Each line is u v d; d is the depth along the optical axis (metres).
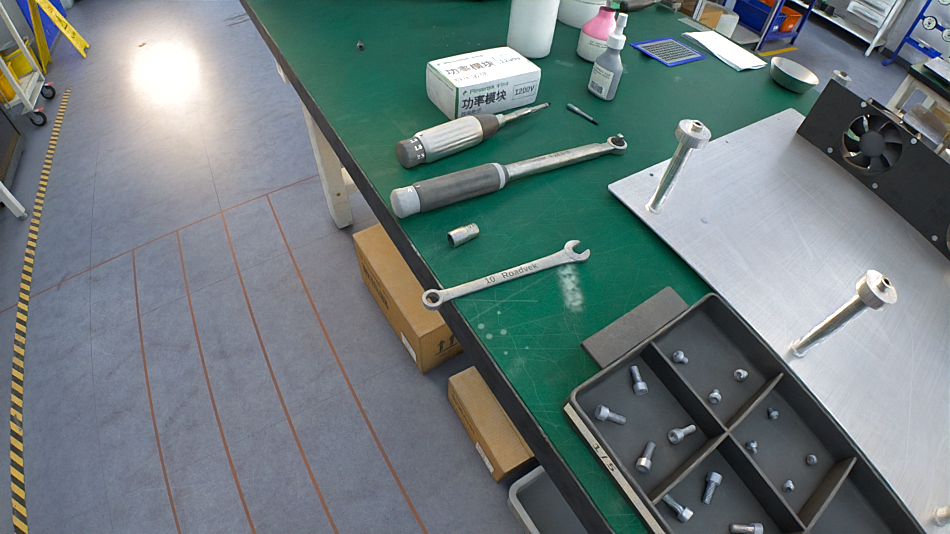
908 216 0.418
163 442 0.980
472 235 0.371
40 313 1.188
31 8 2.046
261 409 1.057
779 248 0.377
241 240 1.409
